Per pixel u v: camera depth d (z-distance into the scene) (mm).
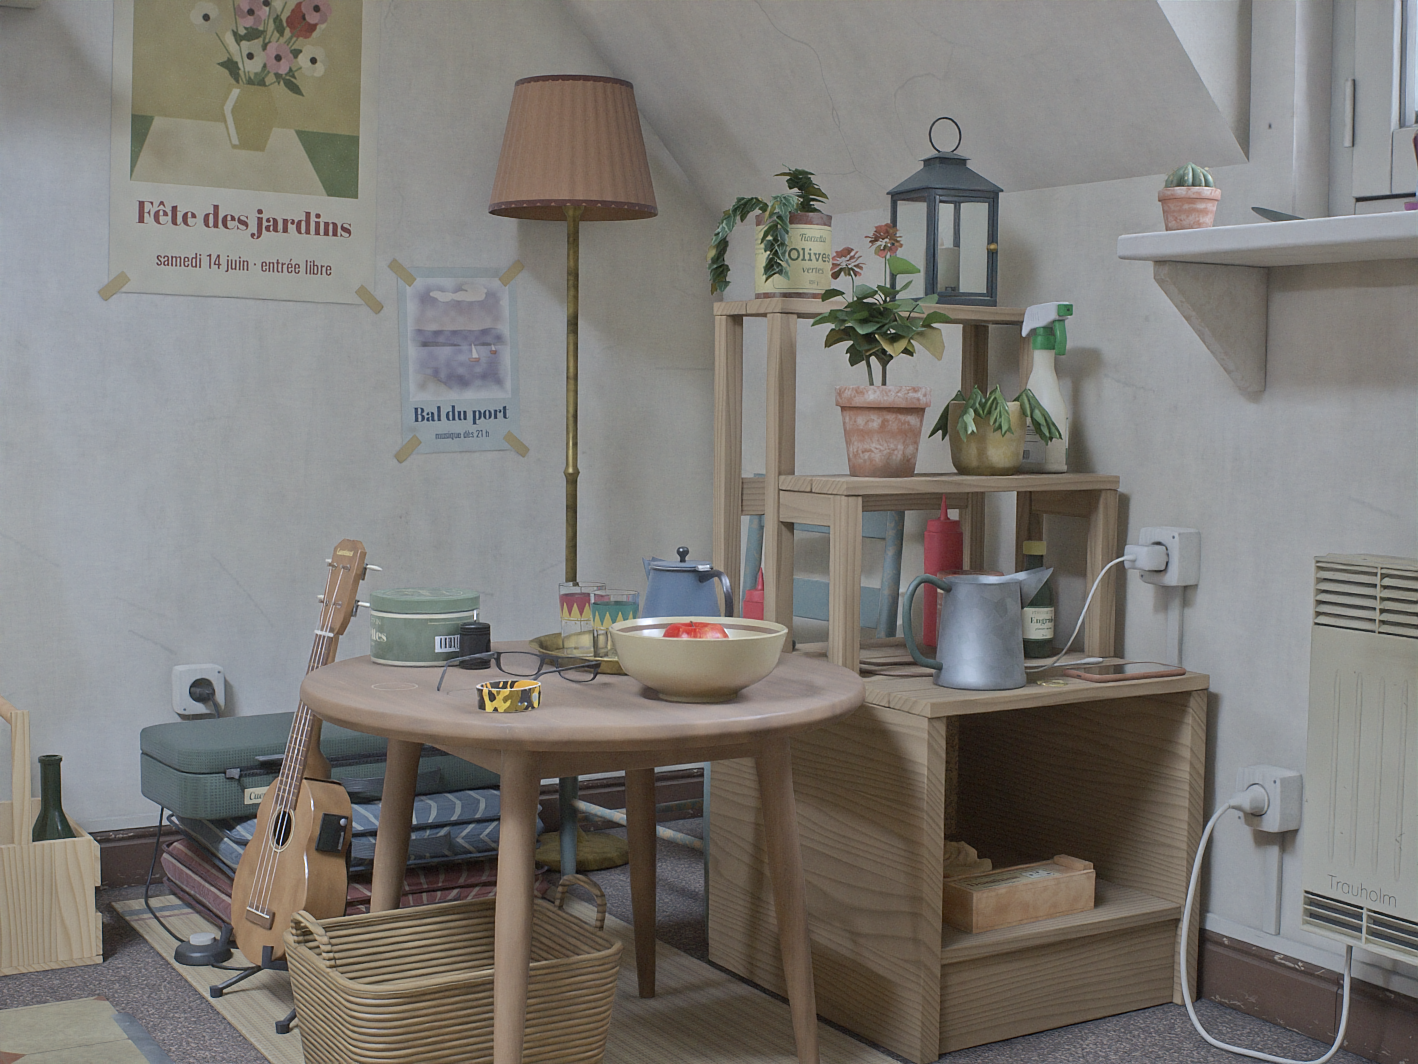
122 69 2782
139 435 2836
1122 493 2507
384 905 2143
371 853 2518
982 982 2201
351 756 2602
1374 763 2006
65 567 2792
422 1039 1875
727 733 1818
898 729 2162
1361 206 2230
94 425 2800
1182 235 2099
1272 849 2284
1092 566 2476
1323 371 2210
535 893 2695
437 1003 1876
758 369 3262
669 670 1874
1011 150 2608
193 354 2870
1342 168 2252
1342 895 2047
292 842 2269
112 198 2788
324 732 2625
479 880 2637
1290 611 2265
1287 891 2280
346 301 2990
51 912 2444
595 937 2053
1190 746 2335
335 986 1886
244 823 2527
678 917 2745
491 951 2175
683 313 3314
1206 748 2389
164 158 2824
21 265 2729
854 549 2255
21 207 2723
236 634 2936
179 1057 2136
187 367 2867
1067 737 2527
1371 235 1876
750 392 3286
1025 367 2578
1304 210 2254
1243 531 2326
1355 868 2031
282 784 2307
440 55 3045
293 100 2922
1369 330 2151
